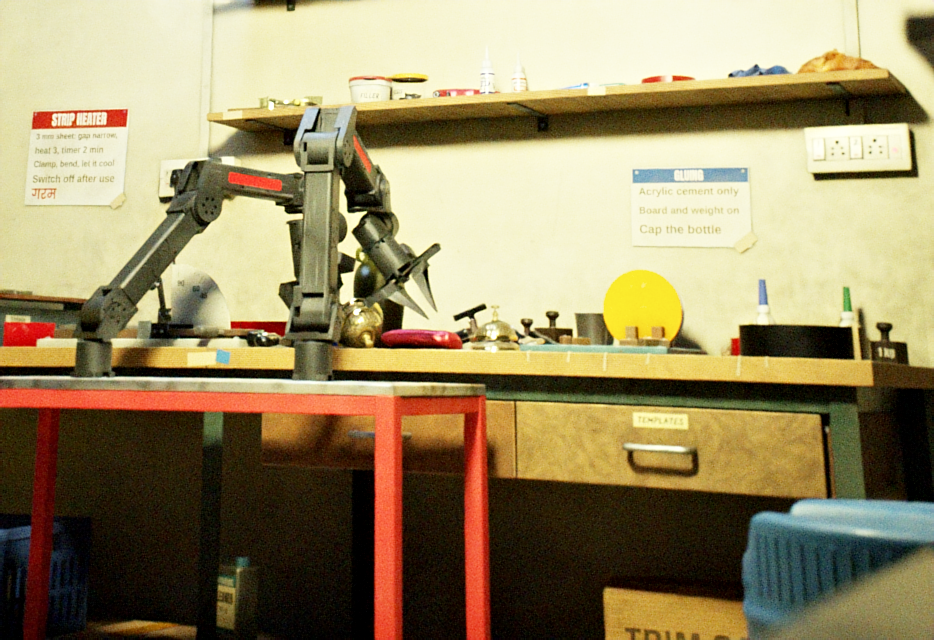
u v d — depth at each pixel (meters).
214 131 3.847
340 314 2.554
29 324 3.287
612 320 3.076
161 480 3.722
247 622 3.188
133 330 3.158
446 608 3.344
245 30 3.864
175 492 3.698
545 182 3.424
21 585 3.315
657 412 2.552
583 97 3.217
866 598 0.381
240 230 3.757
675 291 3.031
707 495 3.144
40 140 4.085
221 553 3.612
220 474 2.891
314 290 2.549
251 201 3.759
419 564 3.389
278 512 3.566
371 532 3.417
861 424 2.665
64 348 3.070
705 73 3.309
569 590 3.233
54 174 4.042
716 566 3.113
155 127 3.931
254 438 3.630
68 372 3.095
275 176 2.988
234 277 3.739
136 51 4.005
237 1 3.892
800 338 2.467
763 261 3.180
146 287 2.767
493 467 2.660
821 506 1.542
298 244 3.027
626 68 3.390
